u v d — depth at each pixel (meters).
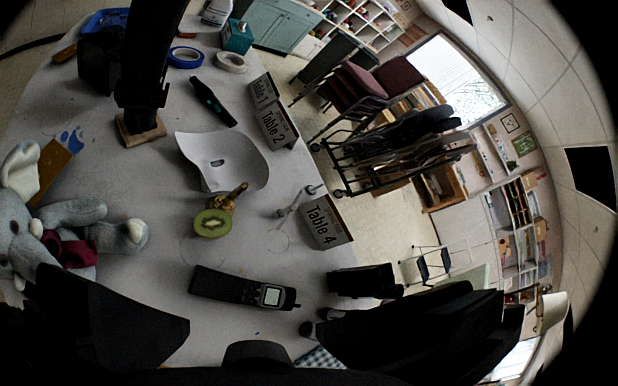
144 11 0.089
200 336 0.219
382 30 2.378
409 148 1.176
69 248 0.122
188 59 0.460
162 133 0.327
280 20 1.765
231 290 0.264
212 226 0.287
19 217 0.060
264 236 0.366
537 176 1.418
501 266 1.816
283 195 0.434
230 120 0.426
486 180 2.235
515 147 1.748
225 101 0.464
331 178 1.750
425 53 2.549
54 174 0.172
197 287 0.228
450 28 1.811
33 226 0.073
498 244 1.885
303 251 0.397
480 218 2.105
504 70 1.270
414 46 2.611
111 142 0.270
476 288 1.088
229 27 0.531
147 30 0.112
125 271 0.210
